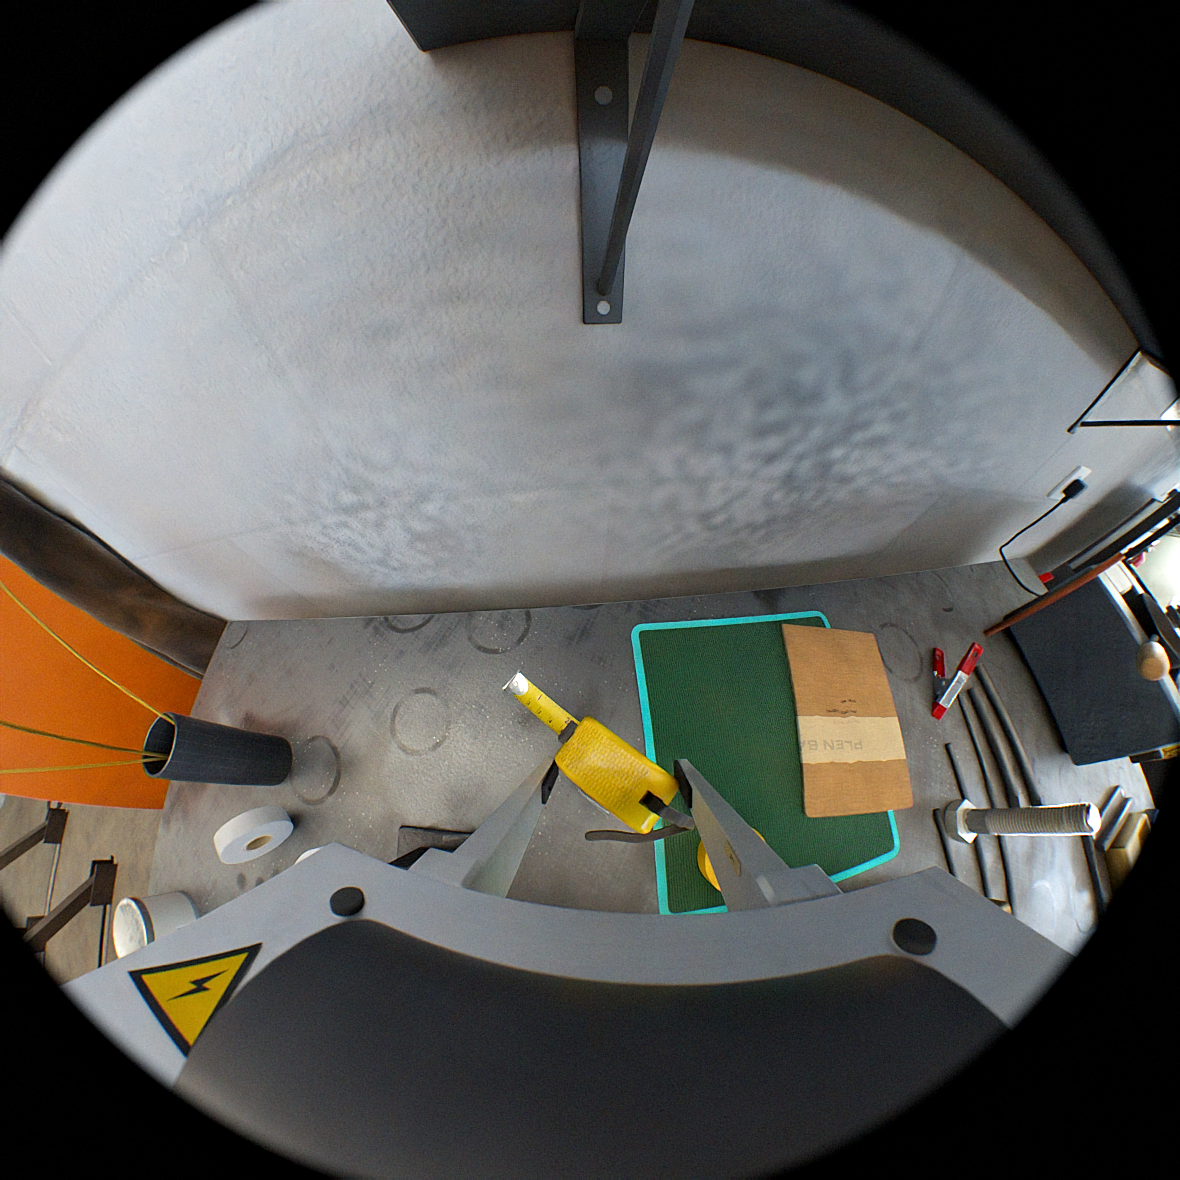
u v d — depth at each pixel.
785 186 0.077
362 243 0.102
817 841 0.178
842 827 0.179
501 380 0.181
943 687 0.214
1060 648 0.149
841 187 0.068
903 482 0.244
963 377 0.133
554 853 0.207
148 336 0.097
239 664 0.325
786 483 0.258
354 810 0.228
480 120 0.063
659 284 0.131
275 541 0.297
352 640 0.341
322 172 0.068
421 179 0.082
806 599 0.324
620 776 0.115
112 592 0.268
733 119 0.056
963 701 0.206
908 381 0.152
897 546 0.354
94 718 0.304
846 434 0.204
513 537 0.319
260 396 0.160
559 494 0.271
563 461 0.240
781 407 0.192
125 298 0.071
